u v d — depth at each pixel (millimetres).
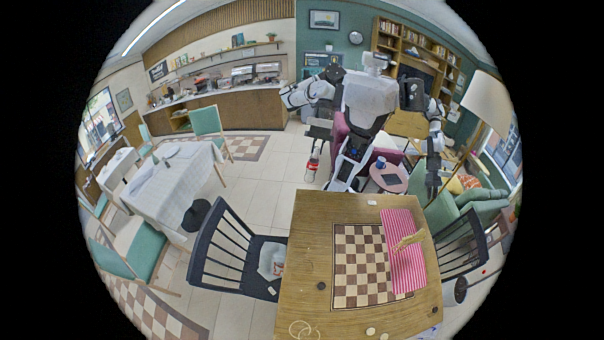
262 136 2612
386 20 1287
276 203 1569
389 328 261
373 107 548
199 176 990
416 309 285
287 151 2259
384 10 1189
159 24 883
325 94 488
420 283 362
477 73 218
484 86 200
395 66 1833
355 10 1361
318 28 1735
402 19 1205
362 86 521
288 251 533
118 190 1511
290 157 2151
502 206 448
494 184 1162
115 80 1067
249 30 1807
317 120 470
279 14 1571
